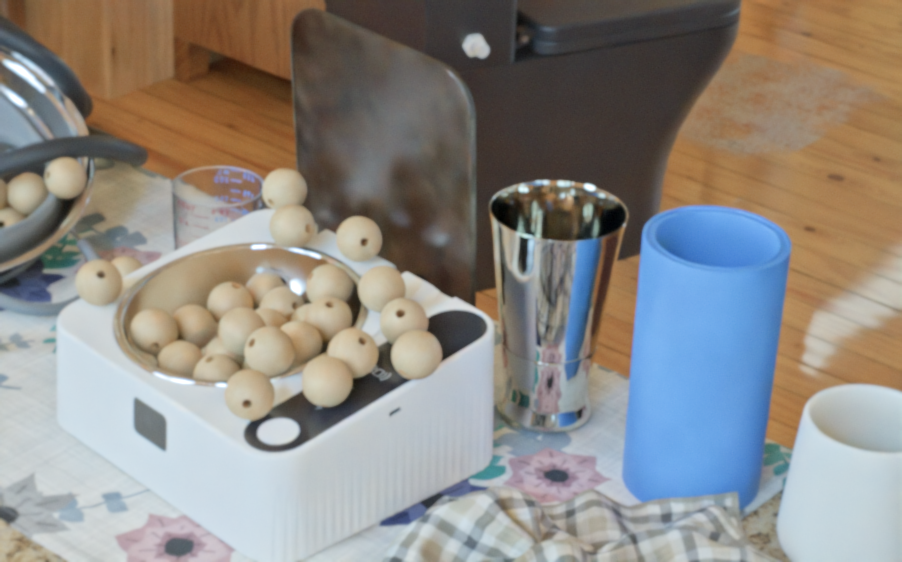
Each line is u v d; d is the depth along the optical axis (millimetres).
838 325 3491
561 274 1342
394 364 1286
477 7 3287
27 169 1673
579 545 1260
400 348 1280
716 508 1314
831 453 1236
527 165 3471
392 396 1283
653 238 1287
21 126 1670
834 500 1243
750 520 1337
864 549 1248
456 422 1334
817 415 1289
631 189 3605
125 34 4149
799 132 4189
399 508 1322
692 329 1271
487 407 1353
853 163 4069
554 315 1360
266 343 1284
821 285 3615
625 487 1361
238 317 1327
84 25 4144
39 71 1669
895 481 1231
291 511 1255
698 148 4098
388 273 1343
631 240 3655
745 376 1289
